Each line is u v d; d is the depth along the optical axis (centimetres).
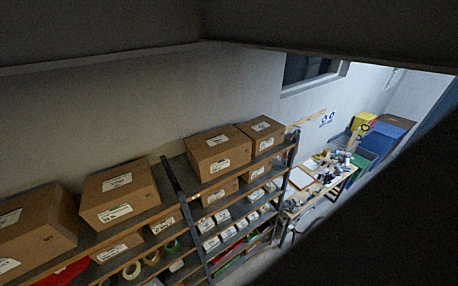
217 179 113.3
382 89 307.5
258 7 64.9
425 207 10.0
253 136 123.8
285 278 7.7
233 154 111.3
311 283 7.5
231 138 116.4
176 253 135.2
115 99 95.3
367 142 345.7
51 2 67.3
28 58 71.3
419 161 12.9
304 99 193.0
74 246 82.9
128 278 120.7
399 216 9.6
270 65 142.2
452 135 15.2
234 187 134.9
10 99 74.3
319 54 46.6
